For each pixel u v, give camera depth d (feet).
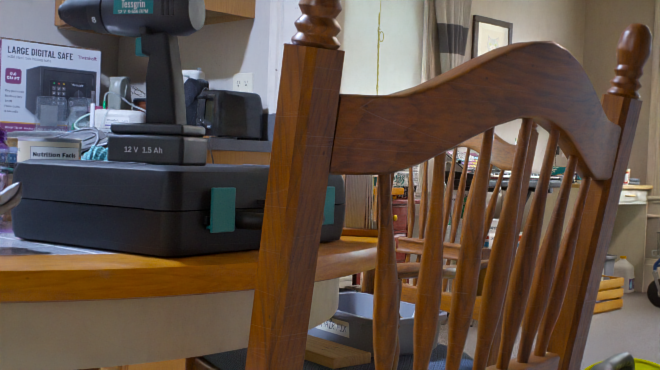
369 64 16.462
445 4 17.406
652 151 20.242
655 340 14.583
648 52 2.701
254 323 1.884
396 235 13.902
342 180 3.456
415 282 6.366
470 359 5.566
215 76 10.988
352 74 16.160
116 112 9.865
